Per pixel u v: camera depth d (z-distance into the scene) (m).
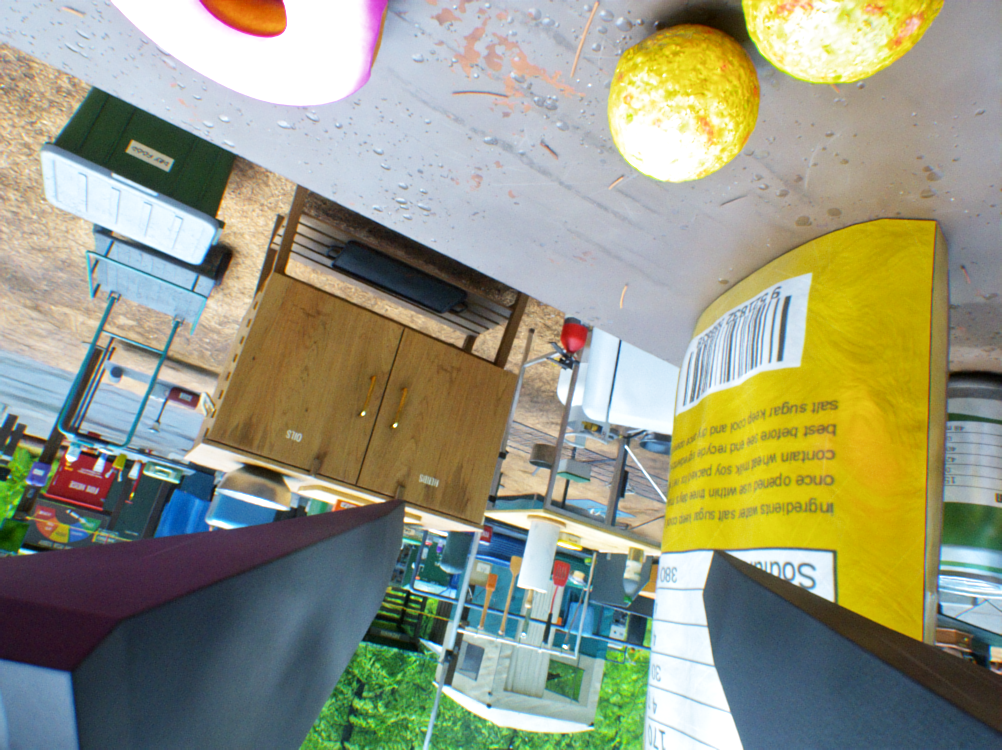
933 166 0.260
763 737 0.096
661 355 0.485
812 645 0.086
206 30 0.233
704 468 0.334
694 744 0.306
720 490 0.321
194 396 5.088
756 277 0.351
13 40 0.317
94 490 10.607
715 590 0.120
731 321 0.351
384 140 0.326
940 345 0.278
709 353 0.364
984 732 0.059
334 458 1.989
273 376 1.944
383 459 2.061
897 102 0.236
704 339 0.383
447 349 2.232
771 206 0.305
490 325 2.684
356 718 20.048
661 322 0.437
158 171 1.979
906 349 0.270
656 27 0.231
